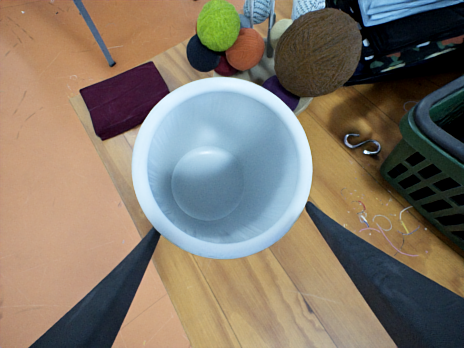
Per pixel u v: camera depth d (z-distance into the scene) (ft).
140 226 1.460
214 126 0.806
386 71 1.652
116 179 1.585
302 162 0.523
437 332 0.248
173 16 5.787
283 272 1.320
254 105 0.584
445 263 1.308
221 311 1.271
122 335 3.450
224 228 0.761
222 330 1.242
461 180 0.996
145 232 1.445
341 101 1.705
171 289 1.323
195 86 0.505
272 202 0.657
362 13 1.492
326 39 1.029
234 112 0.664
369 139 1.560
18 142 4.709
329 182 1.492
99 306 0.327
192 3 5.911
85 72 5.286
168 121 0.565
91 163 4.466
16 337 3.578
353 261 0.351
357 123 1.632
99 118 1.689
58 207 4.189
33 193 4.312
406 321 0.263
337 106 1.692
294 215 0.500
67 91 5.116
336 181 1.492
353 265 0.351
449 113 1.306
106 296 0.342
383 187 1.462
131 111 1.700
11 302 3.726
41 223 4.106
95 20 5.844
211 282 1.323
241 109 0.633
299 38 1.064
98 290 0.357
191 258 1.374
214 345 1.223
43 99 5.062
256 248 0.481
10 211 4.217
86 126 1.752
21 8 5.969
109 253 3.853
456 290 1.270
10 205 4.256
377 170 1.503
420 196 1.372
